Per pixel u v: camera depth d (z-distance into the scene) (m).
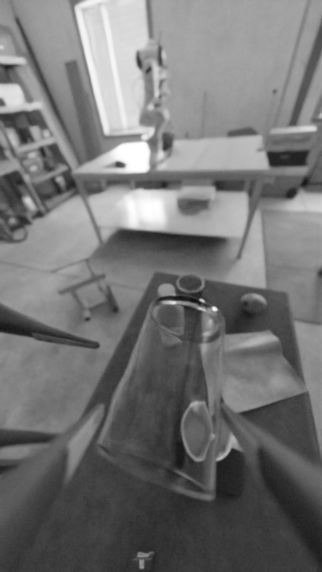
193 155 1.829
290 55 2.288
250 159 1.541
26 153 3.307
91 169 1.855
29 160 2.967
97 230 2.323
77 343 0.153
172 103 2.959
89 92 3.208
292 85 2.446
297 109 2.553
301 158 2.465
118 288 1.835
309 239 2.053
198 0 2.224
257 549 0.287
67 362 1.356
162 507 0.325
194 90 2.775
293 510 0.059
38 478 0.064
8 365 1.386
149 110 1.412
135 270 2.000
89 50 2.897
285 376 0.446
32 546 0.310
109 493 0.343
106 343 1.430
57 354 1.408
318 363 1.181
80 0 2.507
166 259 2.078
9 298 1.895
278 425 0.386
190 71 2.652
